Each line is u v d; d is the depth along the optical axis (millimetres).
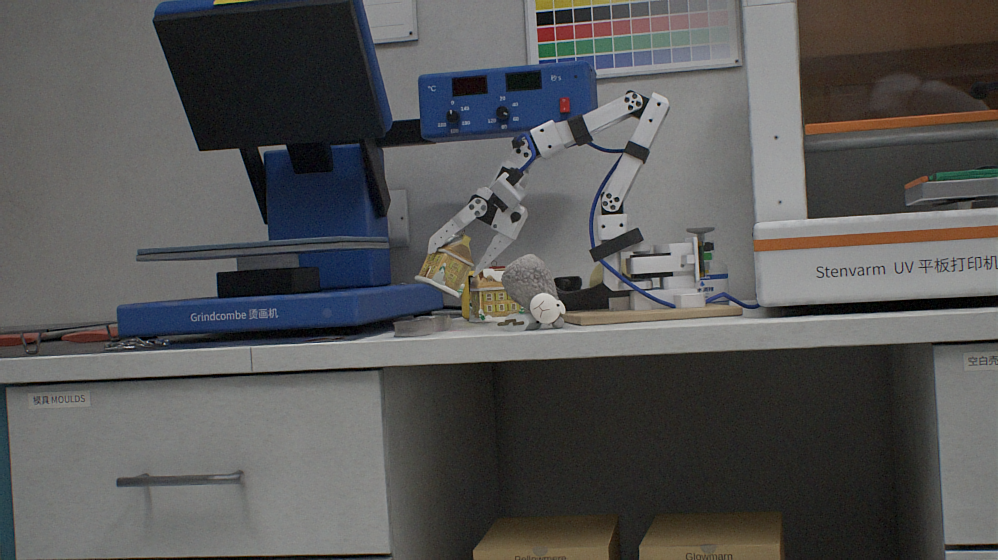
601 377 2035
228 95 1802
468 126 1899
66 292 2203
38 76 2206
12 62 2214
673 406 2015
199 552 1515
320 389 1484
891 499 1957
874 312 1431
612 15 2017
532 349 1425
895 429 1882
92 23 2186
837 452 1970
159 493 1523
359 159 1916
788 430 1983
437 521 1678
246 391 1501
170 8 1753
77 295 2200
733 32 1983
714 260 1747
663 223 2013
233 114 1820
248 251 1633
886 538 1959
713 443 2005
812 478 1978
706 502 2008
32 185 2211
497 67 2058
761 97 1605
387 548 1473
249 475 1502
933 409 1387
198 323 1626
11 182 2219
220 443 1508
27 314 2217
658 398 2019
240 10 1723
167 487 1521
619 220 1582
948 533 1359
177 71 1788
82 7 2188
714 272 1731
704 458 2008
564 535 1587
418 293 1859
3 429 1579
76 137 2195
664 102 1574
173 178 2163
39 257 2211
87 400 1538
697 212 2003
